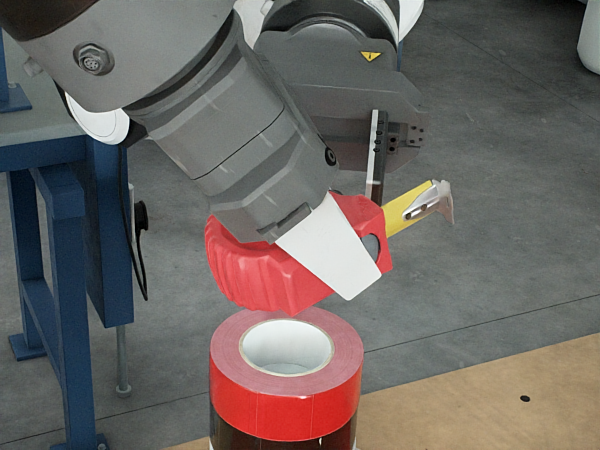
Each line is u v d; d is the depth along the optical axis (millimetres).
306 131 435
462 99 3751
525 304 2645
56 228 1801
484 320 2577
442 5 4641
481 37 4309
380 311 2592
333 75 584
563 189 3188
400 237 2903
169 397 2279
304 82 577
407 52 4130
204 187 442
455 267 2781
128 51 400
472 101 3739
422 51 4146
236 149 433
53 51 404
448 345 2483
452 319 2575
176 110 426
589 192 3178
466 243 2890
